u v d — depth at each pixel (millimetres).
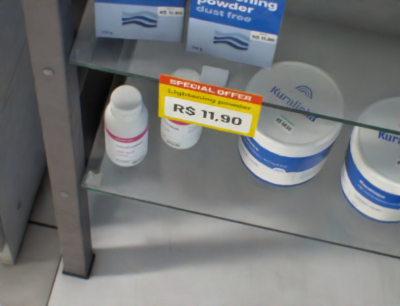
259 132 960
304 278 1262
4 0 1040
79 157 981
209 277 1253
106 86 1087
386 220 1017
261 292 1249
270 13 760
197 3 768
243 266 1264
